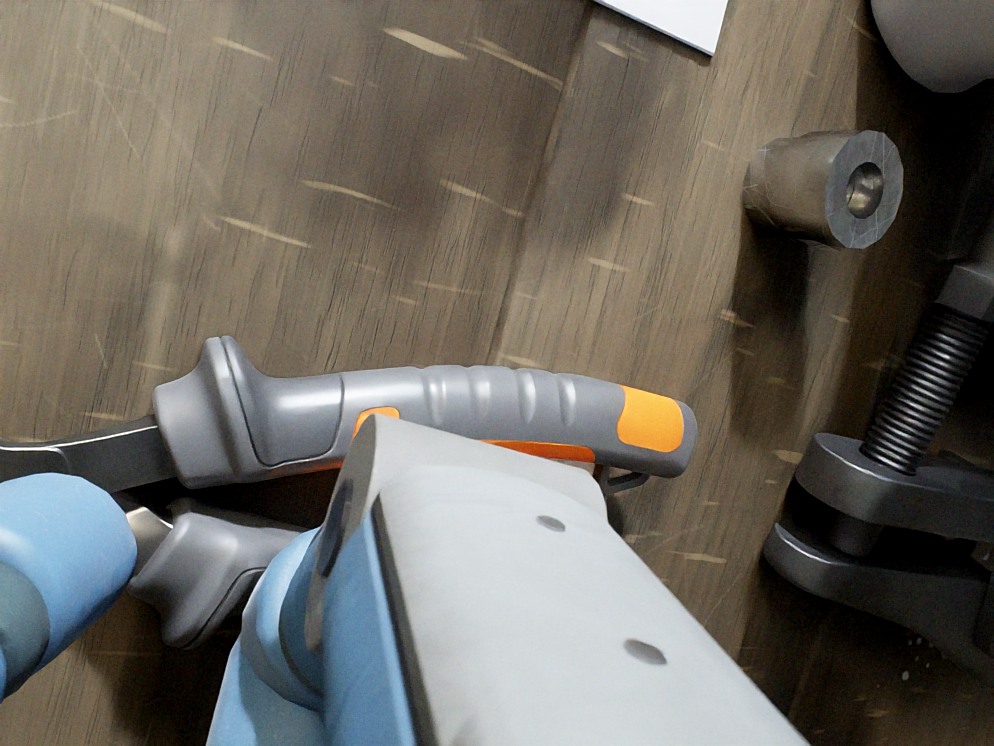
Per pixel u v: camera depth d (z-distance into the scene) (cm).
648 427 19.6
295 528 17.6
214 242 16.6
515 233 19.9
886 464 25.0
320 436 16.3
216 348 15.5
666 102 21.3
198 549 15.7
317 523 19.1
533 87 19.3
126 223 15.7
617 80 20.4
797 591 28.7
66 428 16.1
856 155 20.8
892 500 24.1
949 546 30.3
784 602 28.5
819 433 26.1
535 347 21.0
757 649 28.3
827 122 24.2
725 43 21.8
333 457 16.6
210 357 15.4
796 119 23.6
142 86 15.4
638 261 22.0
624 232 21.6
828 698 31.0
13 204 14.8
